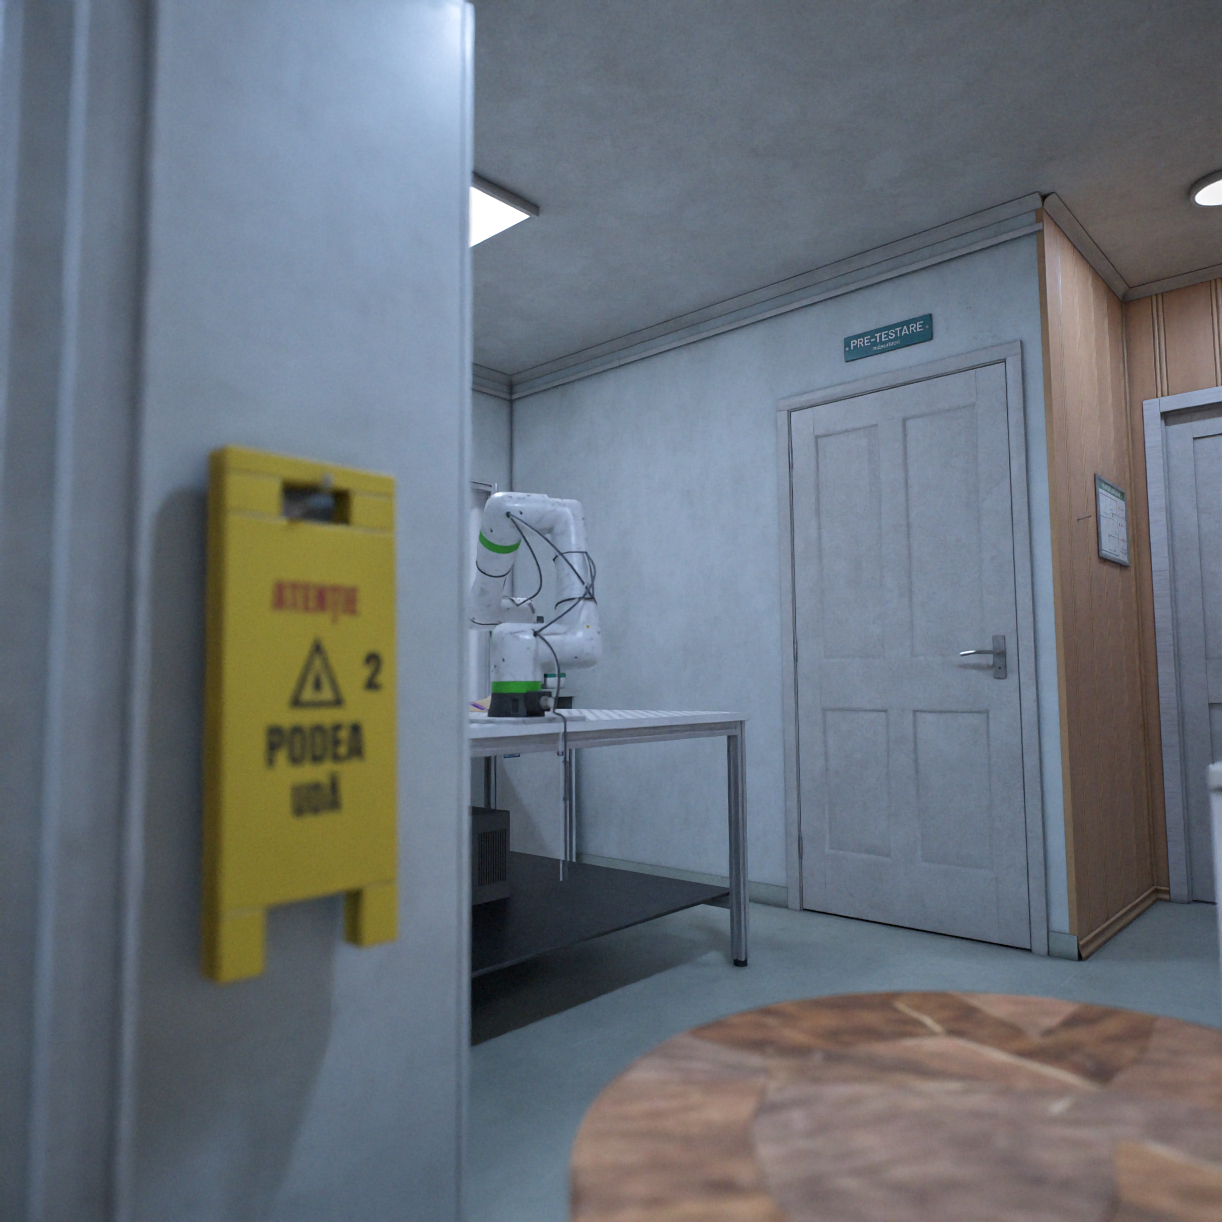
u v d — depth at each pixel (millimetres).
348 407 1180
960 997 1359
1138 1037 1202
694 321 4197
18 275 712
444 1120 1225
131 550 762
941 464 3387
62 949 696
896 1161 897
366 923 1069
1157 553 3849
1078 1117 984
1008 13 2314
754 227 3392
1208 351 3773
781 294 3888
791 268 3732
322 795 1041
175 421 1014
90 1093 715
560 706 4493
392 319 1239
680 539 4192
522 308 4106
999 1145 926
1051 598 3098
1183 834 3733
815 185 3109
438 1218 1209
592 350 4608
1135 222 3381
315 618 1054
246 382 1078
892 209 3272
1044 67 2519
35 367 717
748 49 2437
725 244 3522
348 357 1184
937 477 3395
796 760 3719
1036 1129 959
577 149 2886
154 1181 951
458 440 1312
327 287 1167
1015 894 3128
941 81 2574
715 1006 2594
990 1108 1007
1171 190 3161
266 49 1123
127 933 736
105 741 738
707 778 4019
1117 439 3795
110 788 739
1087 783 3180
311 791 1031
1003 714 3186
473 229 3321
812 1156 908
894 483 3505
